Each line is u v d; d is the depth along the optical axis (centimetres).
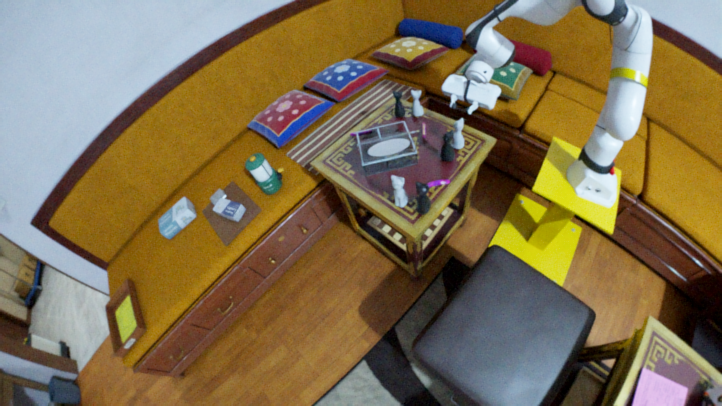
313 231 134.3
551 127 104.1
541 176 81.2
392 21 179.1
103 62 73.2
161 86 97.4
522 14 52.5
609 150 57.3
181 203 112.6
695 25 42.9
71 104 69.0
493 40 66.4
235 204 106.9
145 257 107.5
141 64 89.2
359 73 141.1
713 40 37.7
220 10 103.4
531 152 117.9
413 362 100.3
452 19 157.3
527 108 115.6
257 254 110.7
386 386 96.2
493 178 147.2
